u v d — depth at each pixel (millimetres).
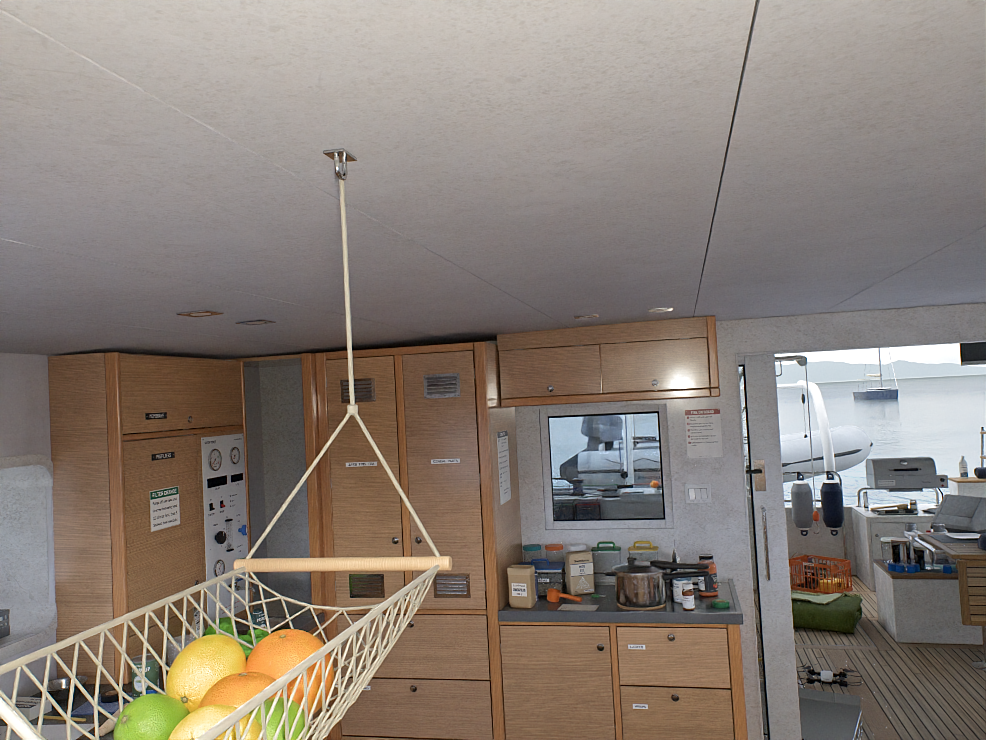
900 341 3468
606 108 832
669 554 3657
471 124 852
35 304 1783
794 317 3560
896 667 5140
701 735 3075
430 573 795
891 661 5251
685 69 745
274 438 4085
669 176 1112
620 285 2203
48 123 775
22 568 2750
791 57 735
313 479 3393
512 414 3757
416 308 2385
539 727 3208
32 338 2322
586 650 3173
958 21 687
